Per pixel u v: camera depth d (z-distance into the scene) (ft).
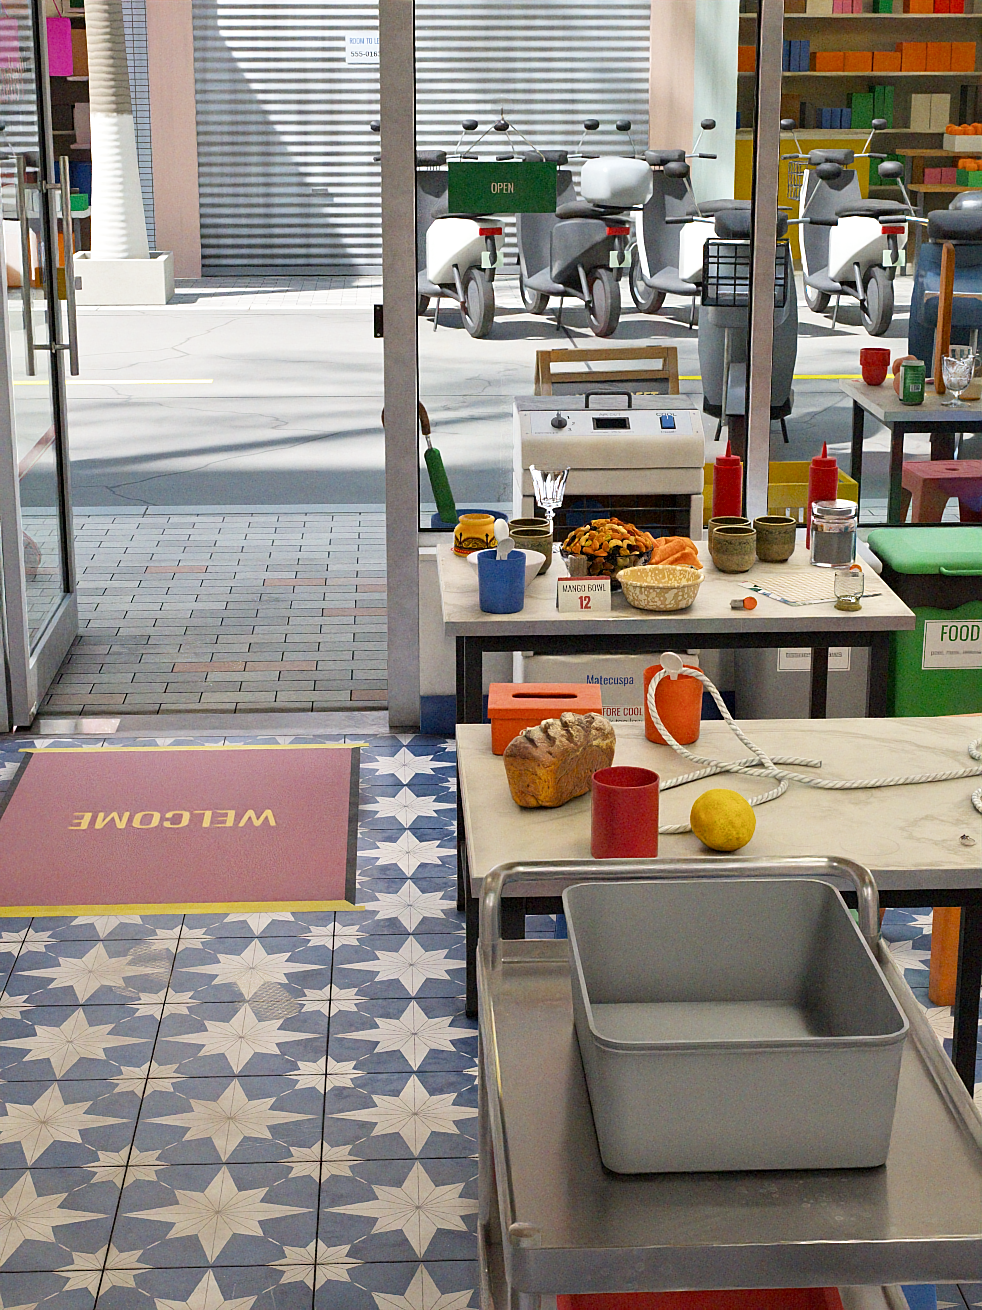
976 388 20.319
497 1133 6.039
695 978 6.978
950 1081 6.408
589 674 16.834
